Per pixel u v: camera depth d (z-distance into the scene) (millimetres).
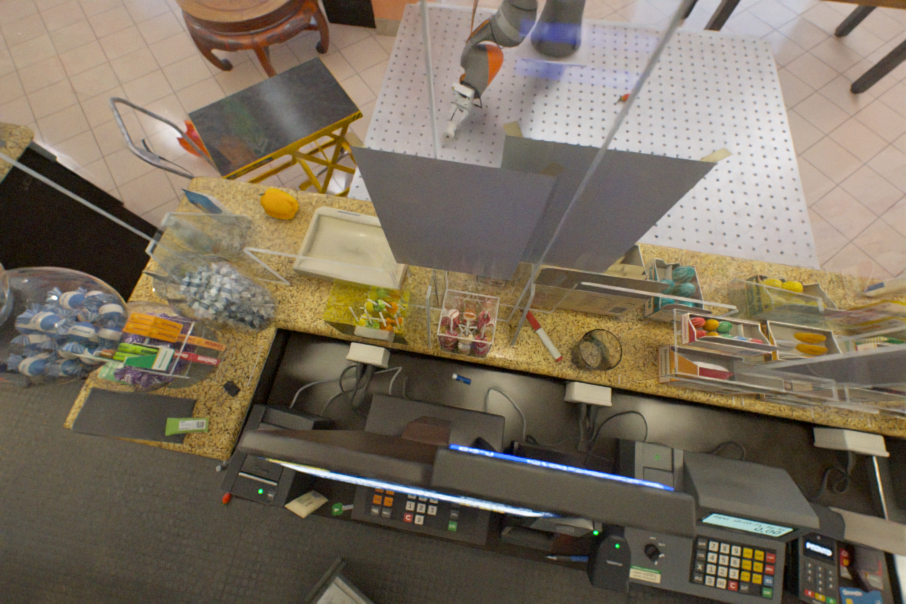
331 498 808
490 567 1473
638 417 869
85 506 1547
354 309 859
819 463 834
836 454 813
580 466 644
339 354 921
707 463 738
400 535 1512
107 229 1373
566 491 299
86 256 1316
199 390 793
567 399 848
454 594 1442
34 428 1655
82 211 1279
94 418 769
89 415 769
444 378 900
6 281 1105
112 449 1625
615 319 851
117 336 580
